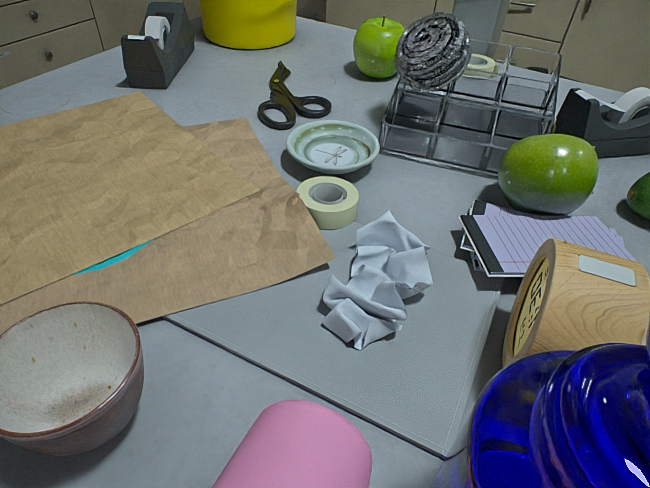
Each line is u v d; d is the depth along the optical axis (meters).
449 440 0.263
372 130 0.535
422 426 0.269
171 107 0.556
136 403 0.246
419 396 0.283
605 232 0.386
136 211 0.405
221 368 0.297
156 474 0.247
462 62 0.469
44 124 0.510
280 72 0.631
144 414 0.272
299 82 0.624
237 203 0.416
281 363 0.296
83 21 2.181
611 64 1.774
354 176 0.464
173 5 0.646
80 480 0.244
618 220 0.429
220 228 0.388
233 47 0.699
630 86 1.784
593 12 1.709
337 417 0.210
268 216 0.390
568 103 0.492
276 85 0.600
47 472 0.246
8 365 0.242
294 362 0.297
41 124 0.509
